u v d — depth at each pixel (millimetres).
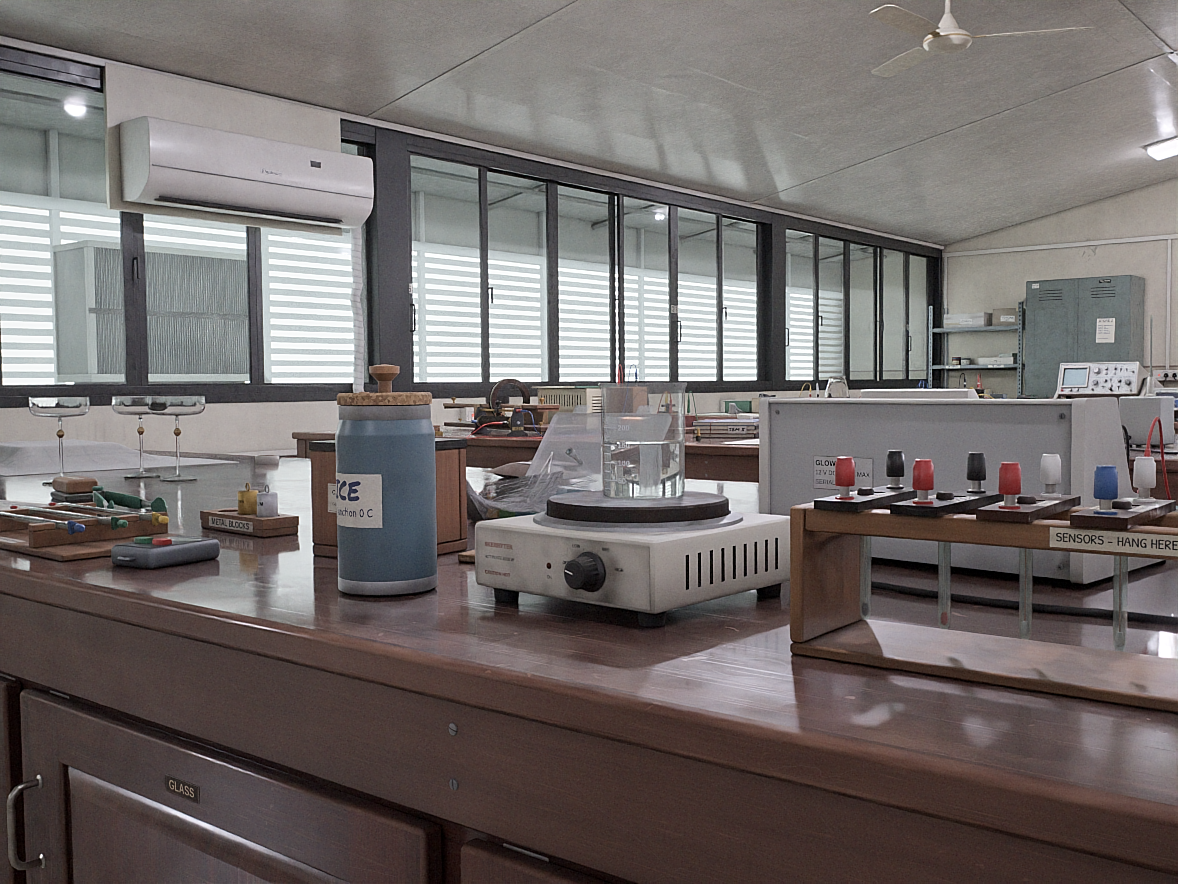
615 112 6266
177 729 993
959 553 1050
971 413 1036
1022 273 11011
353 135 5713
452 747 774
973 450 1036
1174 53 6781
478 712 757
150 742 996
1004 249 11093
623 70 5703
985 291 11244
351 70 5191
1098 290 10119
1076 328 10246
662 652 762
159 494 1931
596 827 697
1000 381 11191
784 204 8834
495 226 8150
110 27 4452
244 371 5623
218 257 5485
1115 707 624
